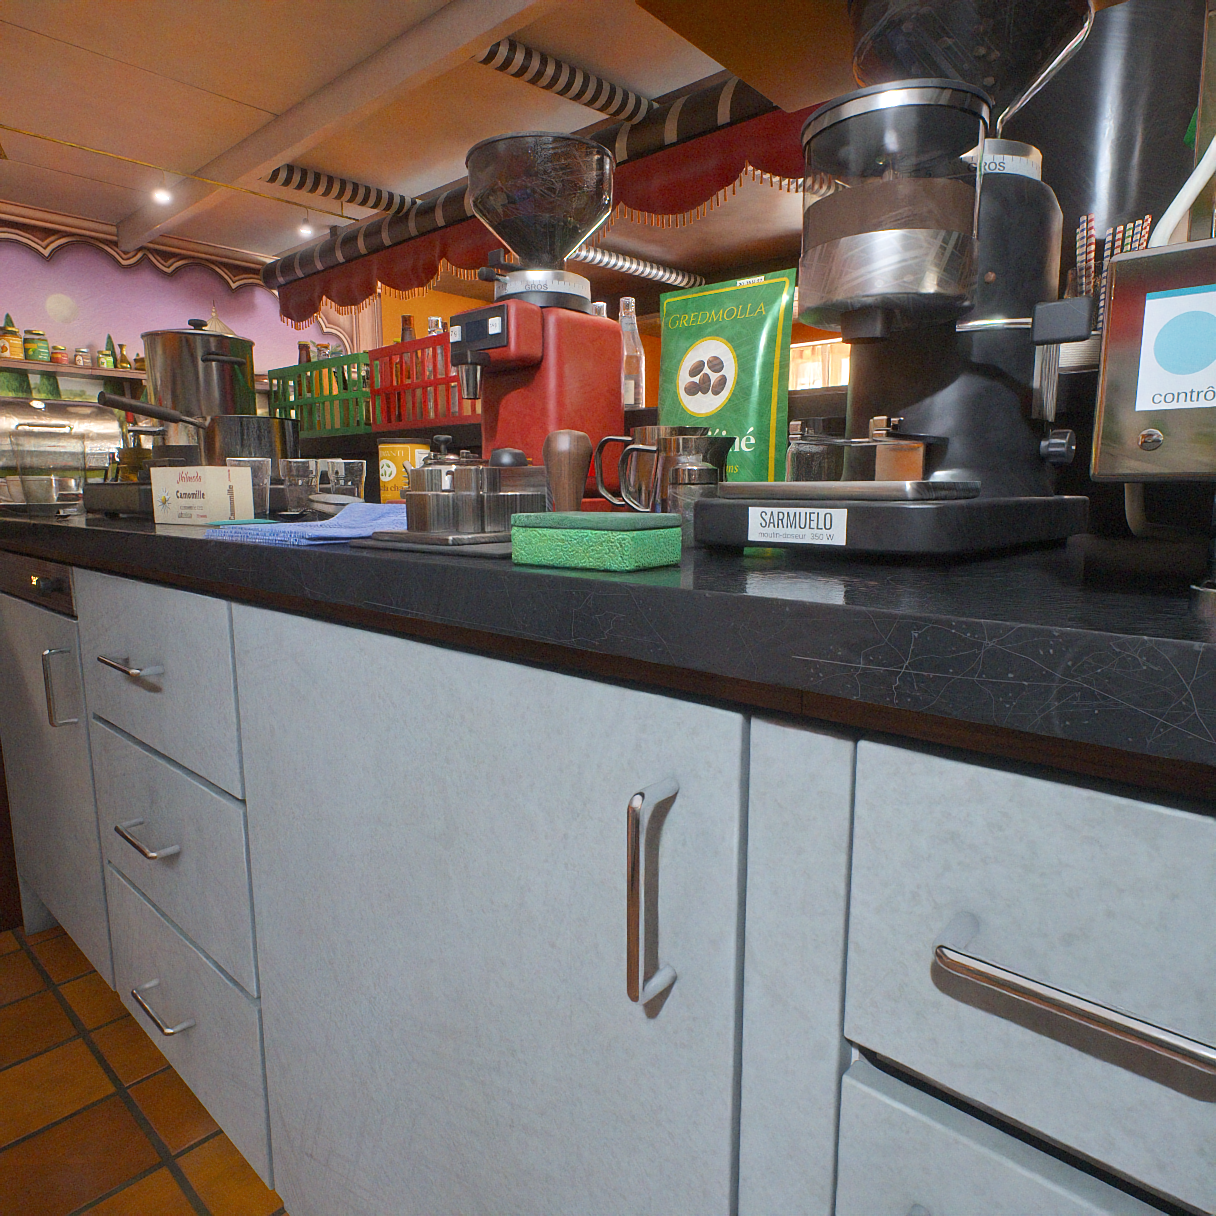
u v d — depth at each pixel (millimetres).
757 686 414
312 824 761
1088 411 788
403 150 3270
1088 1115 324
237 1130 996
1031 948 331
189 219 4105
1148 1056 307
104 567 1115
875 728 373
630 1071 503
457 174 3523
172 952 1088
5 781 1751
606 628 432
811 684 353
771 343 910
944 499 512
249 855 885
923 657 318
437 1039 654
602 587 431
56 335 4027
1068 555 569
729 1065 449
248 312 4702
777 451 930
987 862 339
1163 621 294
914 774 357
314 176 3430
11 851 1772
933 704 317
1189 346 289
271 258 4768
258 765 829
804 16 691
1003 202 587
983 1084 352
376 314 5306
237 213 4017
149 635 1006
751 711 425
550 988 547
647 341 7319
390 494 1427
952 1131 365
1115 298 303
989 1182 355
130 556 931
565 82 2564
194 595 893
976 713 306
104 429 3680
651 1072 491
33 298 3943
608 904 499
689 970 460
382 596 578
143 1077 1340
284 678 766
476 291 5642
